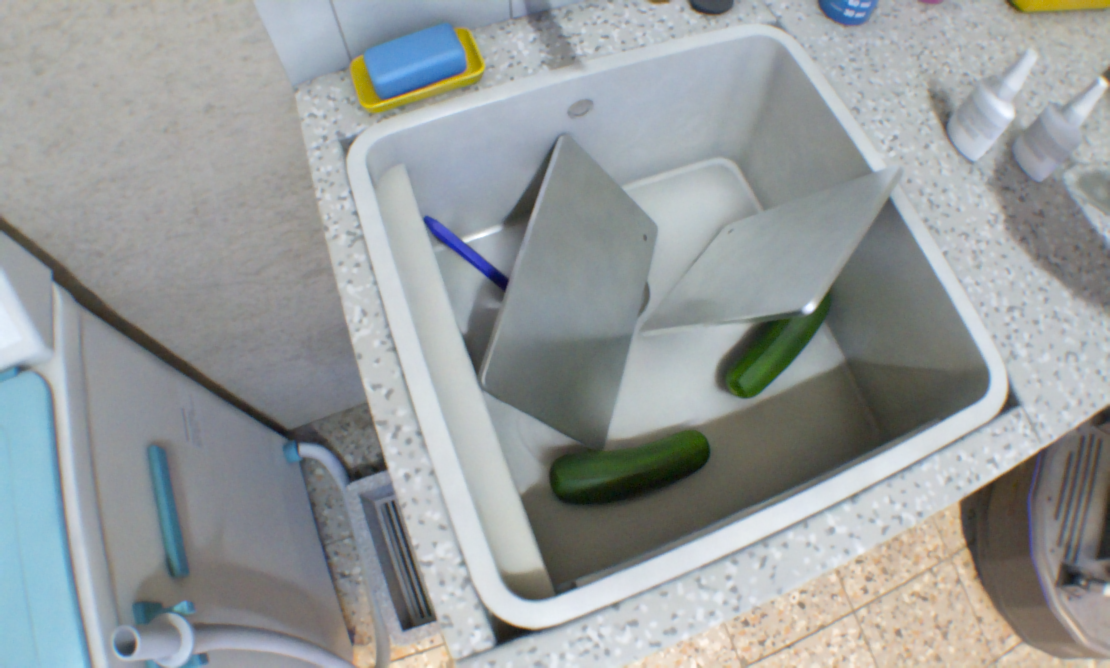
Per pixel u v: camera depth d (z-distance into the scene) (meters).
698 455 0.580
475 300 0.679
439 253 0.699
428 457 0.424
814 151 0.584
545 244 0.574
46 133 0.464
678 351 0.661
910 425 0.563
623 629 0.384
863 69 0.559
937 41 0.581
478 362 0.654
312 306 0.906
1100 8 0.624
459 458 0.443
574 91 0.556
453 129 0.543
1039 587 0.972
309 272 0.828
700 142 0.706
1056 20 0.611
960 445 0.428
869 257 0.558
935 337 0.502
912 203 0.504
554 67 0.549
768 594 0.392
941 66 0.567
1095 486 1.008
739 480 0.612
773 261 0.531
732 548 0.399
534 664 0.375
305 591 0.966
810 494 0.412
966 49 0.579
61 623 0.423
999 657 1.123
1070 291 0.477
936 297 0.485
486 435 0.470
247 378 1.022
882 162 0.514
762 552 0.402
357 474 1.263
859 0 0.548
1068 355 0.455
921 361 0.530
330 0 0.478
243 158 0.603
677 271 0.694
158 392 0.722
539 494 0.606
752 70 0.611
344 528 1.222
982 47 0.582
